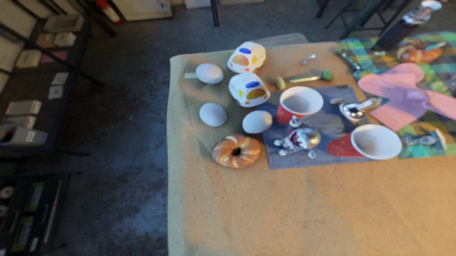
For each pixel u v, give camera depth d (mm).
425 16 359
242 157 342
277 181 346
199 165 365
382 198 327
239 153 372
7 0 1370
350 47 483
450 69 441
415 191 330
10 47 1344
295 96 336
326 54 477
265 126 343
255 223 318
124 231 1086
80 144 1338
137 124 1391
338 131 383
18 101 1191
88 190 1195
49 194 1017
